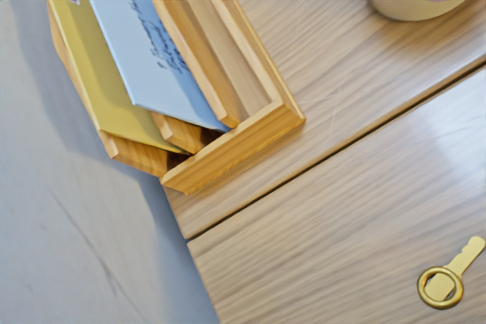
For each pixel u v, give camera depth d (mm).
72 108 497
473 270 343
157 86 393
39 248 354
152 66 406
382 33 404
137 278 429
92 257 396
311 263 397
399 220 372
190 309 470
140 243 463
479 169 353
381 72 399
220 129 427
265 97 435
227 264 432
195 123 406
